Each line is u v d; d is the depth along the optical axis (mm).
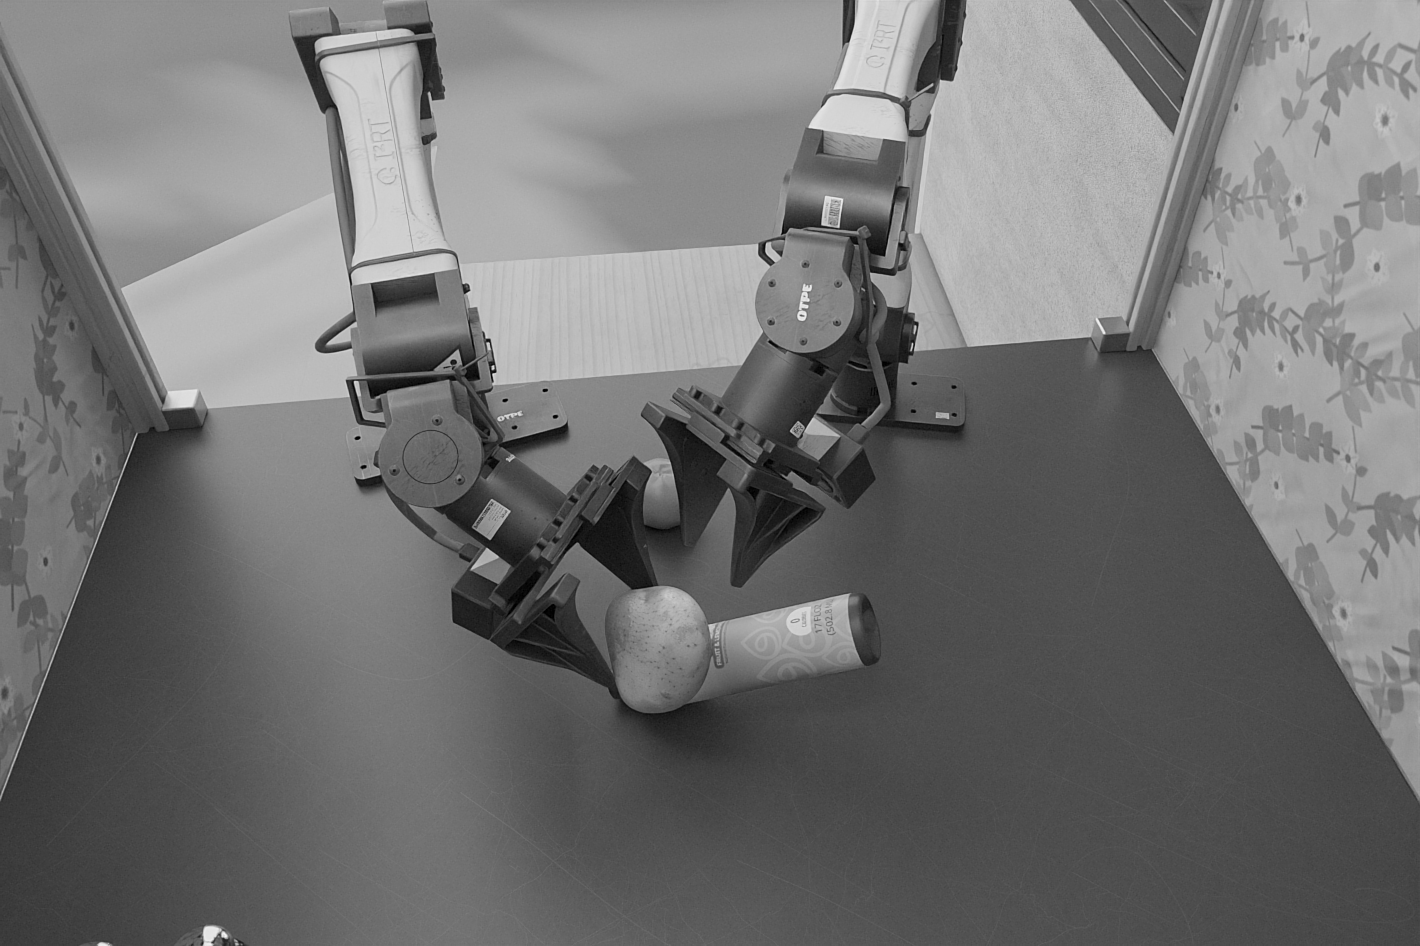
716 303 2436
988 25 2045
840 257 645
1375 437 860
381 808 820
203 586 960
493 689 894
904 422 1113
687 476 759
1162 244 1120
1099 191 1627
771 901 778
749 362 726
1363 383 868
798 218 720
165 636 923
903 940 762
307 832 806
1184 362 1148
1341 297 887
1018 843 813
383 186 738
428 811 820
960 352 1205
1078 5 1653
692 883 786
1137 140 1496
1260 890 792
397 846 800
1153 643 940
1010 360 1197
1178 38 1471
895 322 1014
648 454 1085
